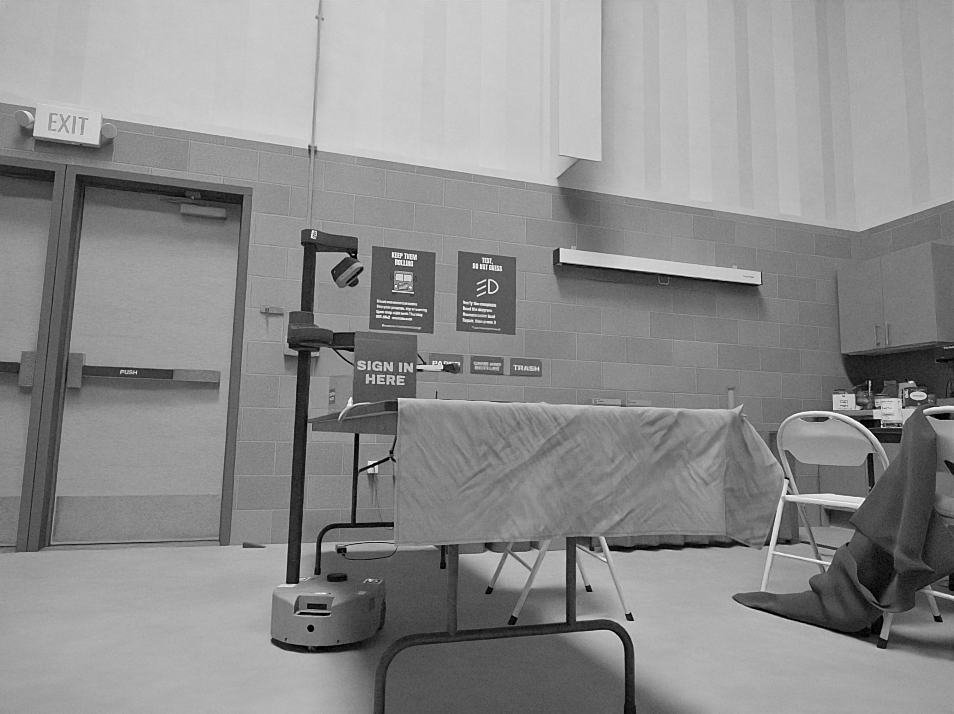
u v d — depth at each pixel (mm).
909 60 5306
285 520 3818
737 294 5041
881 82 5563
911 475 2055
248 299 3892
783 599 2452
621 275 4731
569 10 4407
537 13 4880
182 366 3878
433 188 4346
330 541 3884
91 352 3735
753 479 1311
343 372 4021
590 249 4673
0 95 3600
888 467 2192
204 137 3918
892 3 5504
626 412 1240
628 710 1535
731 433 1317
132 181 3775
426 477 1102
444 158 4558
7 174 3667
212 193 3942
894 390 5125
